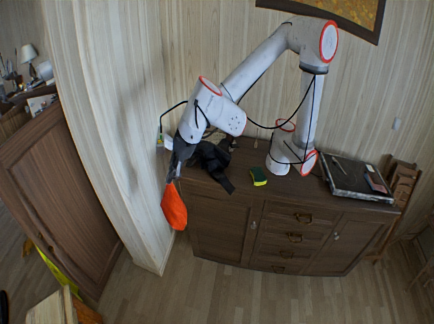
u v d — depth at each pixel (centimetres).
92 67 45.8
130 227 89.5
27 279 77.7
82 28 36.7
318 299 110.7
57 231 58.2
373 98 79.7
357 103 84.8
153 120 97.1
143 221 95.4
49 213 53.5
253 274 129.4
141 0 62.8
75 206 72.2
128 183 78.4
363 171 85.8
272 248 104.8
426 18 41.1
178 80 102.6
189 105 42.2
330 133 99.7
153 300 107.7
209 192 86.8
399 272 109.2
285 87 92.5
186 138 44.9
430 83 57.2
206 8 77.9
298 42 47.9
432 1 34.2
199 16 80.6
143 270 123.1
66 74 43.2
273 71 89.4
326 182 84.1
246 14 76.5
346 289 112.3
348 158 94.7
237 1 73.7
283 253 106.2
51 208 54.9
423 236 112.9
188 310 106.6
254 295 117.1
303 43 46.0
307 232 90.7
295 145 67.3
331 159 92.4
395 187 87.8
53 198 56.4
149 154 97.1
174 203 59.2
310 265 108.9
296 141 66.5
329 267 109.2
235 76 53.7
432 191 94.0
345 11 60.8
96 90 50.1
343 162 91.0
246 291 119.4
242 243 106.8
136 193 86.4
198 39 87.6
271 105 100.0
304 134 62.6
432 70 52.8
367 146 96.5
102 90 53.3
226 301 113.6
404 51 57.8
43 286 82.5
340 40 70.7
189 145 46.6
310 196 76.8
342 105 88.5
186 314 104.3
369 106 83.0
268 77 91.8
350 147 100.6
